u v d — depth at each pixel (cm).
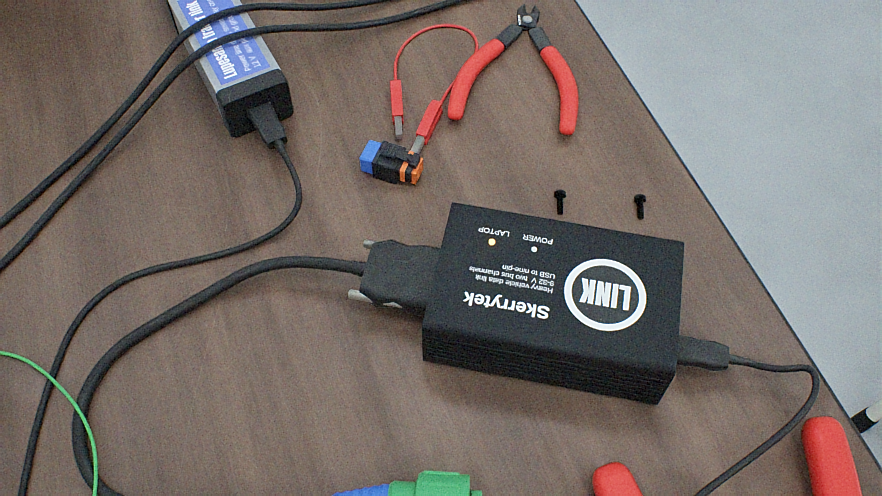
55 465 43.2
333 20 61.1
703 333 47.7
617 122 56.1
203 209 52.0
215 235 51.0
